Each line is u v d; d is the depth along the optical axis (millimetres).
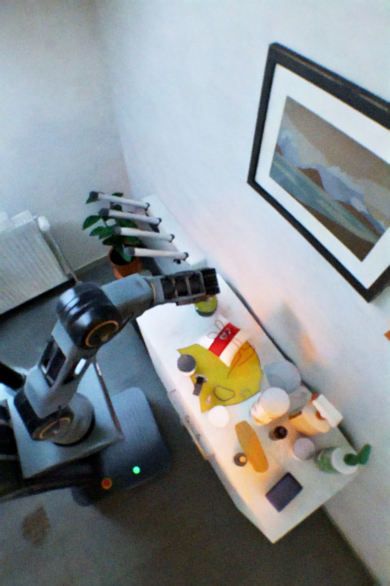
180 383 1034
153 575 1392
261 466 860
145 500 1556
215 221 1095
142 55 953
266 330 1148
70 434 744
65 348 549
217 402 997
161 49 840
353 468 742
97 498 1353
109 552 1441
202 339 1068
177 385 1031
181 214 1358
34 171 1496
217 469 1308
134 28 913
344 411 904
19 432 831
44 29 1087
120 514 1524
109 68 1258
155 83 972
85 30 1151
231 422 967
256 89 609
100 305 530
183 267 1413
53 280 2009
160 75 918
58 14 1076
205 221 1170
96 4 1070
